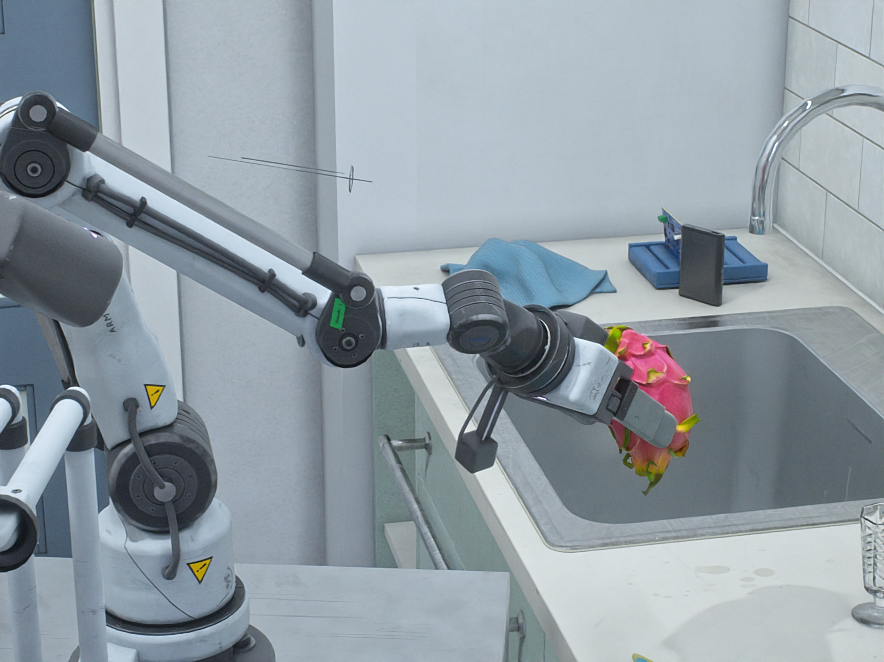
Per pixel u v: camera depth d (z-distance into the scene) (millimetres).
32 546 963
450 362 2279
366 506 2803
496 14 2593
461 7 2580
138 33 2683
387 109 2606
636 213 2735
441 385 2223
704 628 1698
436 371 2263
